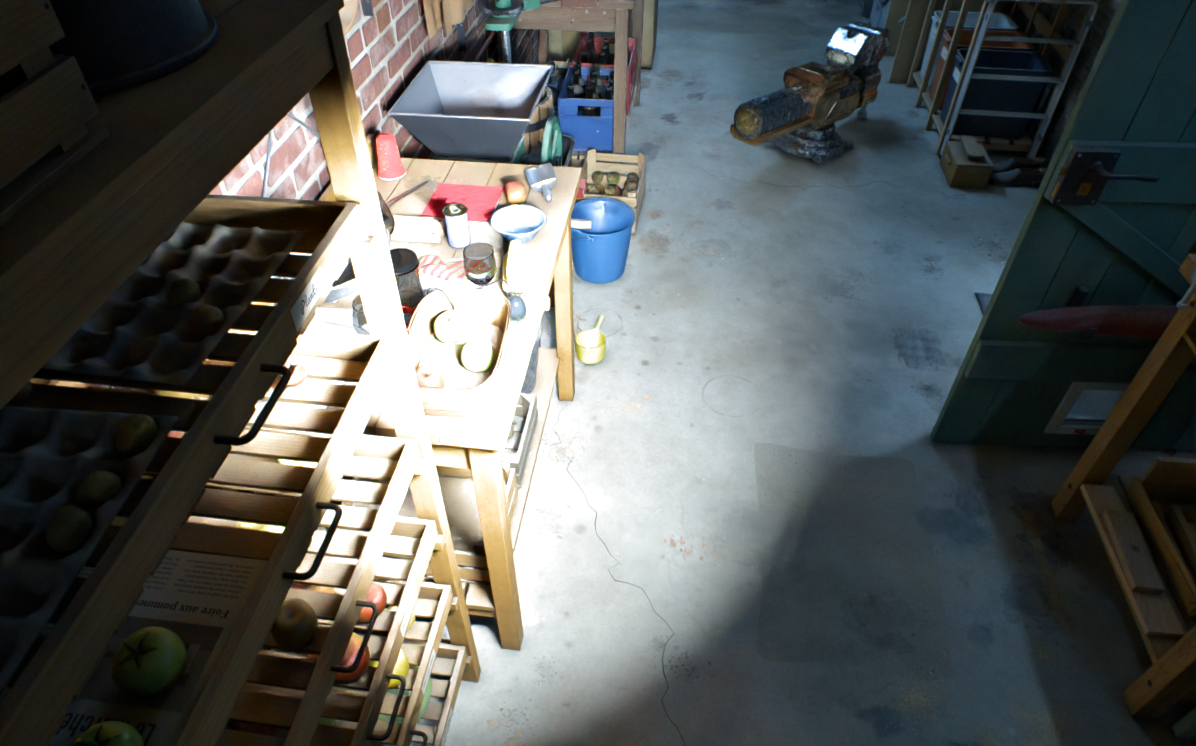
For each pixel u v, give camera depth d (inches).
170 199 24.12
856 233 136.18
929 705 74.49
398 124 95.88
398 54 93.55
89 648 22.37
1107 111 68.24
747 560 86.92
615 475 96.16
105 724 28.43
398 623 51.24
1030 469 96.24
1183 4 61.84
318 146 75.47
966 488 94.13
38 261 18.78
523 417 92.38
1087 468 84.95
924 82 170.56
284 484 39.16
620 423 102.69
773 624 81.06
